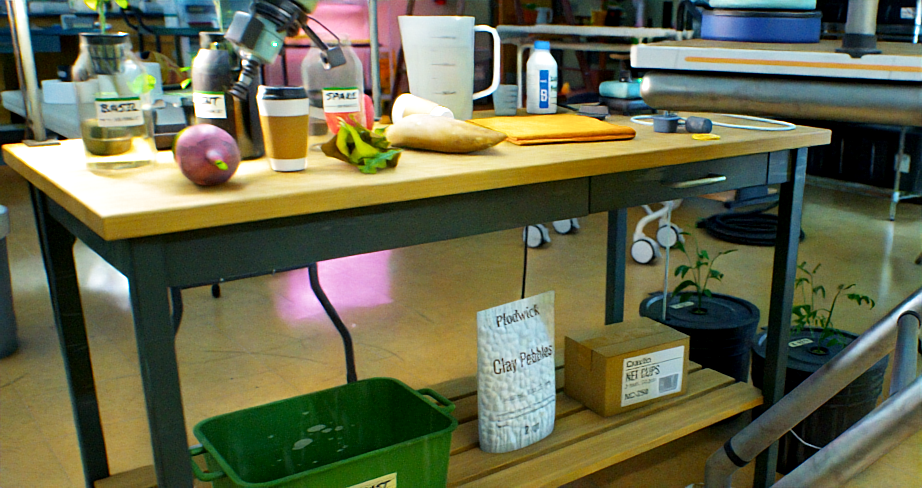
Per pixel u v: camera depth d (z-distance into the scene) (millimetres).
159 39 5374
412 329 2969
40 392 2427
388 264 3694
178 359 2676
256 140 1280
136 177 1138
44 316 3004
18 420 2263
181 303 2146
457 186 1216
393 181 1152
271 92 1151
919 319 1451
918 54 1006
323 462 1551
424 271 3610
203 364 2644
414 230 1233
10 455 2089
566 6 6283
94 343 2782
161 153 1317
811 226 4501
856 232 4399
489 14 9728
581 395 1859
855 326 3086
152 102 2407
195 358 2687
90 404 1486
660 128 1638
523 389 1652
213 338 2848
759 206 4931
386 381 1589
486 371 1603
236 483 1233
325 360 2697
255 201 1040
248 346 2790
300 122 1176
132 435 2204
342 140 1231
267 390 2480
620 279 2231
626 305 3254
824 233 4366
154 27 5760
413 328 2978
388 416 1601
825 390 1558
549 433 1731
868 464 1137
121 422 2269
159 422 1061
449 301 3255
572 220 4212
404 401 1560
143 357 1040
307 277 3497
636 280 3553
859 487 2039
